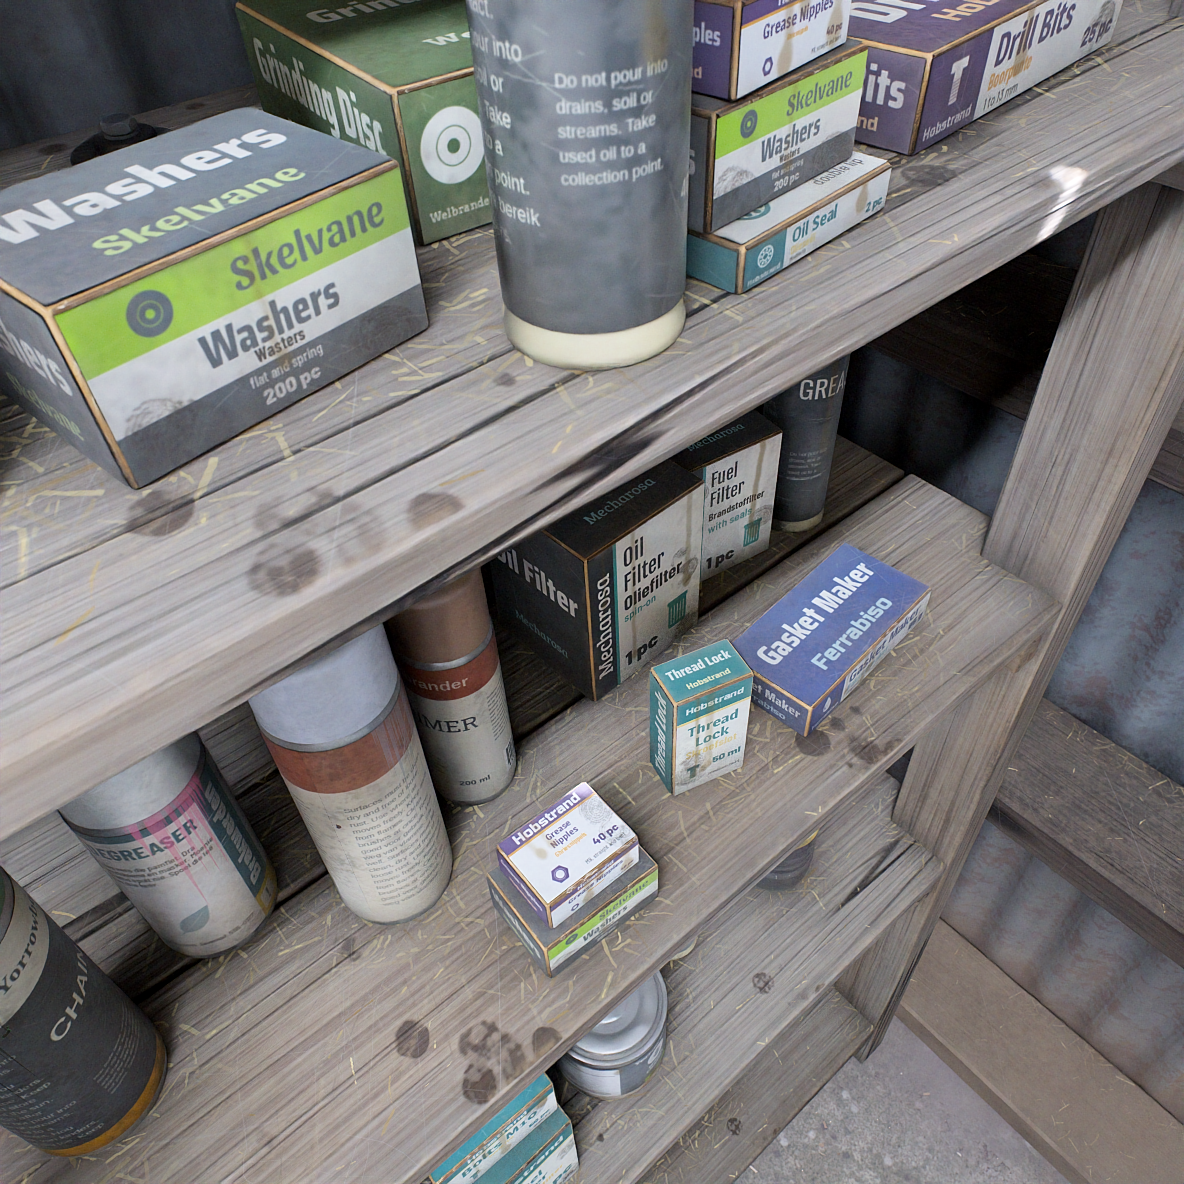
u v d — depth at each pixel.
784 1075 1.201
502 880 0.504
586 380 0.268
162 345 0.228
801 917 0.905
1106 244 0.531
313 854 0.560
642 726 0.614
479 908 0.532
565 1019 0.488
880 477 0.777
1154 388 0.549
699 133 0.271
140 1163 0.453
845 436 1.095
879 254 0.311
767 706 0.611
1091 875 0.911
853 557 0.670
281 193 0.242
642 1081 0.797
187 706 0.208
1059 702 1.036
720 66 0.264
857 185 0.311
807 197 0.305
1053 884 1.200
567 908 0.481
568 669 0.629
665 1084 0.809
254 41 0.367
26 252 0.224
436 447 0.249
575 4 0.206
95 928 0.535
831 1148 1.258
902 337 0.775
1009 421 0.913
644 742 0.606
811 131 0.300
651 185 0.238
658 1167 1.137
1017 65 0.384
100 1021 0.418
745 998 0.855
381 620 0.233
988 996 1.333
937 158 0.360
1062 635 0.715
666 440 0.269
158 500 0.238
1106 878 0.898
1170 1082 1.204
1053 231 0.354
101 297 0.212
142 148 0.267
